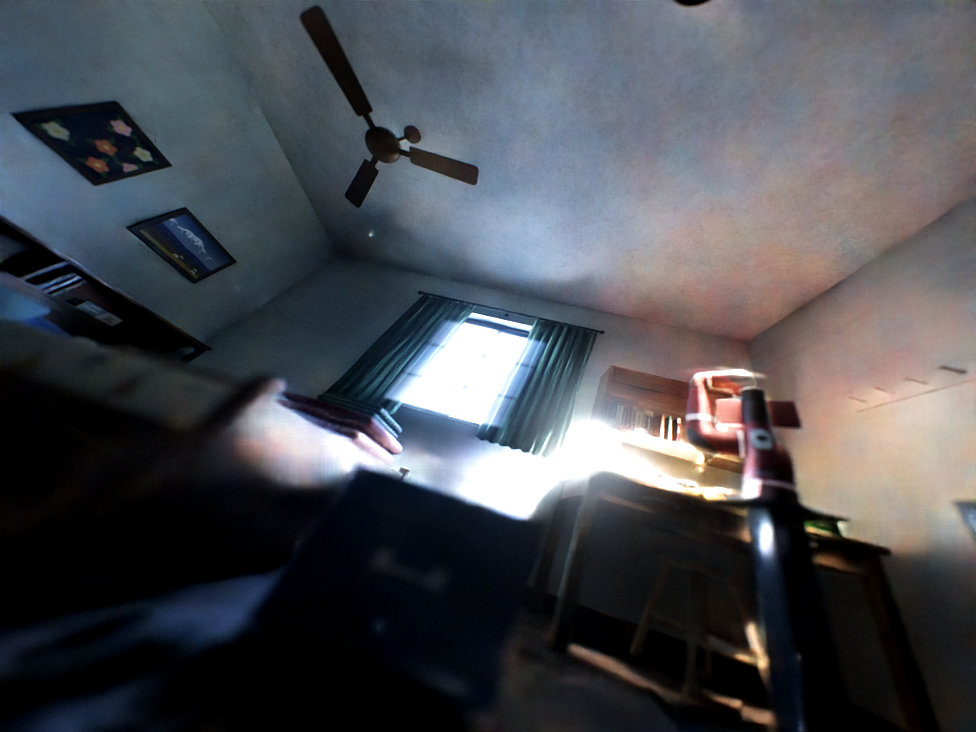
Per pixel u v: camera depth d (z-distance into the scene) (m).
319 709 0.424
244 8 1.641
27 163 1.373
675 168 1.726
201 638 0.491
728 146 1.577
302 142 2.235
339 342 2.452
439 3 1.419
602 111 1.596
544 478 1.808
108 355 0.646
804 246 1.893
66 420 0.509
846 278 1.981
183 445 0.491
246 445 0.599
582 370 2.348
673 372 2.423
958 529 1.081
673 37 1.311
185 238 1.994
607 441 1.990
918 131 1.349
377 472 0.717
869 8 1.121
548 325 2.645
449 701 0.486
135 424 0.510
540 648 0.930
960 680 0.949
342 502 0.673
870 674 1.139
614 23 1.324
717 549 1.606
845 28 1.172
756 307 2.376
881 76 1.247
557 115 1.665
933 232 1.583
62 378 0.594
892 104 1.303
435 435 1.955
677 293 2.471
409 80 1.716
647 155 1.709
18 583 0.368
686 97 1.462
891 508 1.282
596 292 2.706
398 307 2.778
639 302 2.667
